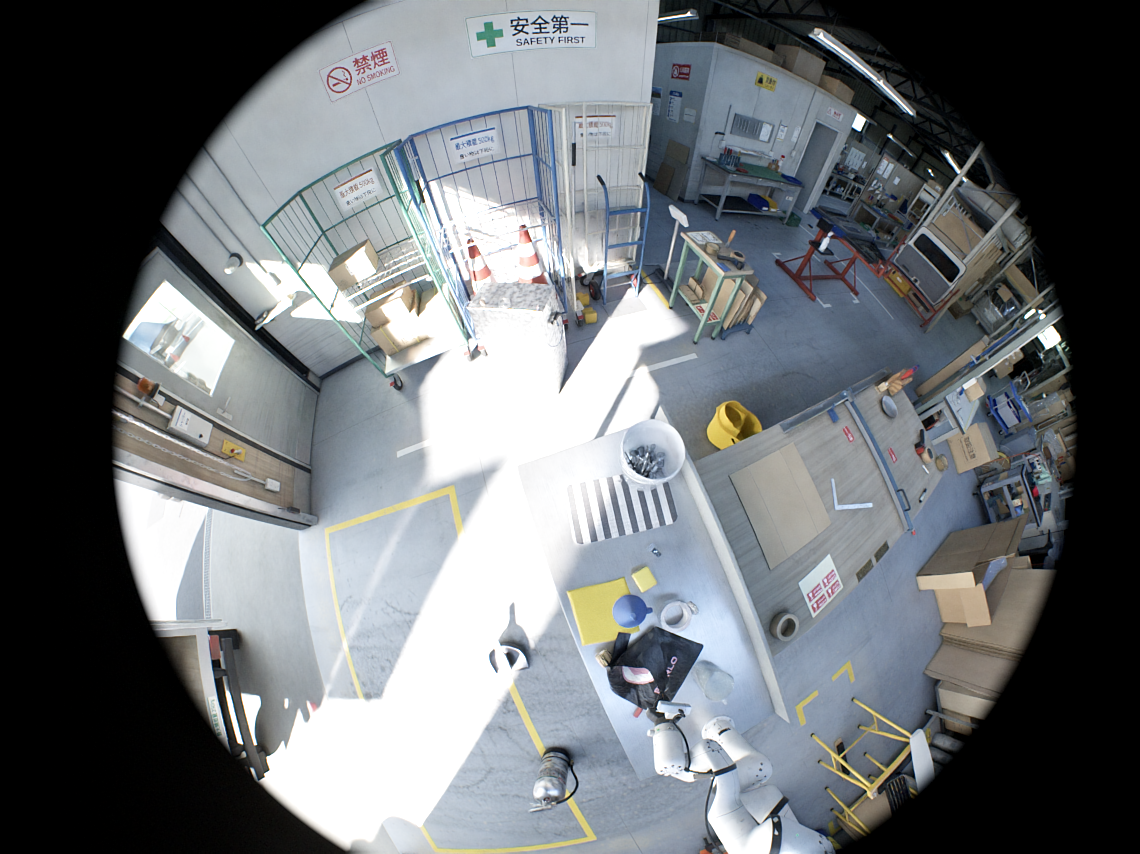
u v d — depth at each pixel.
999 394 2.498
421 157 1.156
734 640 0.775
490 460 1.928
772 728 1.114
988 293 2.954
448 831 0.697
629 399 2.130
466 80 0.828
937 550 1.496
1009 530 0.796
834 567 0.895
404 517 1.739
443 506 1.786
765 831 0.165
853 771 0.587
